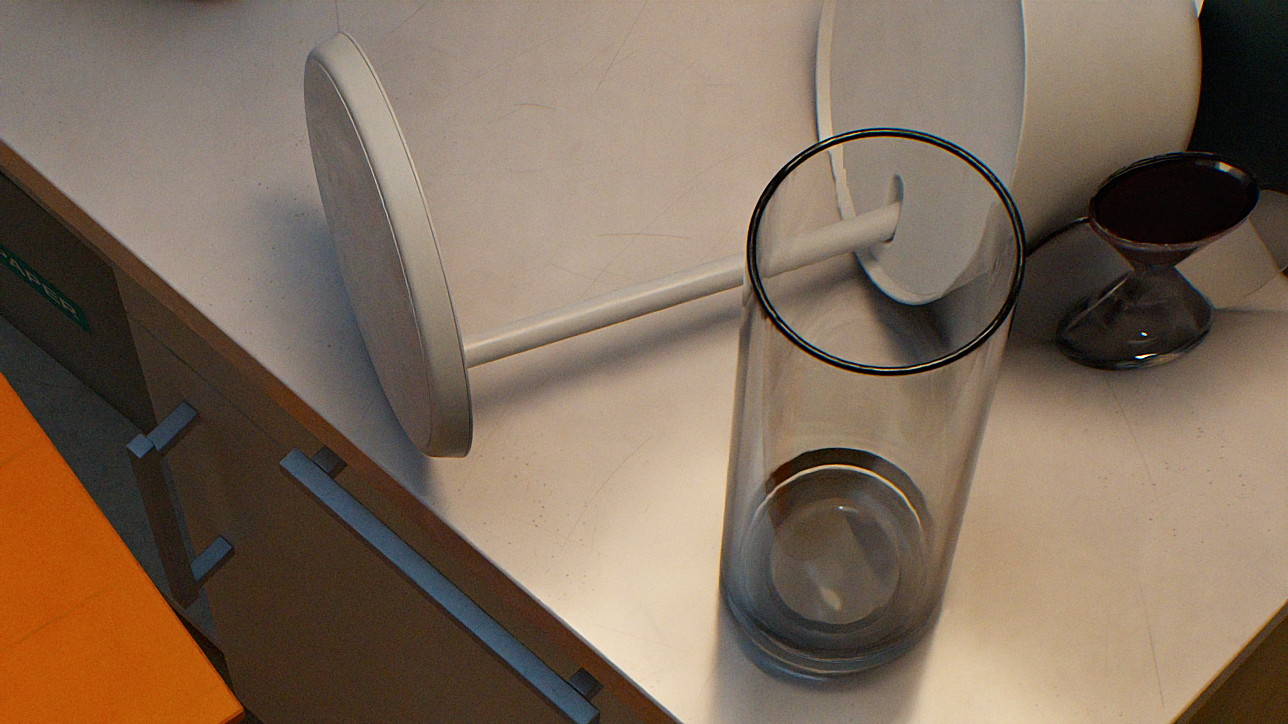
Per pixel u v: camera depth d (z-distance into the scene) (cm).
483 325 156.3
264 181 159.7
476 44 161.4
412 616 185.2
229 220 159.1
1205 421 152.2
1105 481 151.6
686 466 153.2
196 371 181.1
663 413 154.2
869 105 153.9
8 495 168.2
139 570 166.3
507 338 150.6
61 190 160.3
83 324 229.8
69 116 161.6
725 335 155.3
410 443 154.6
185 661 164.5
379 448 154.6
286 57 161.9
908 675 149.1
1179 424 152.3
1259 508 150.6
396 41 161.8
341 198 148.1
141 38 162.8
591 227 157.7
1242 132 149.6
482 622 160.3
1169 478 151.4
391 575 182.1
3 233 225.8
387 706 205.5
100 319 225.0
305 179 159.6
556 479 153.4
